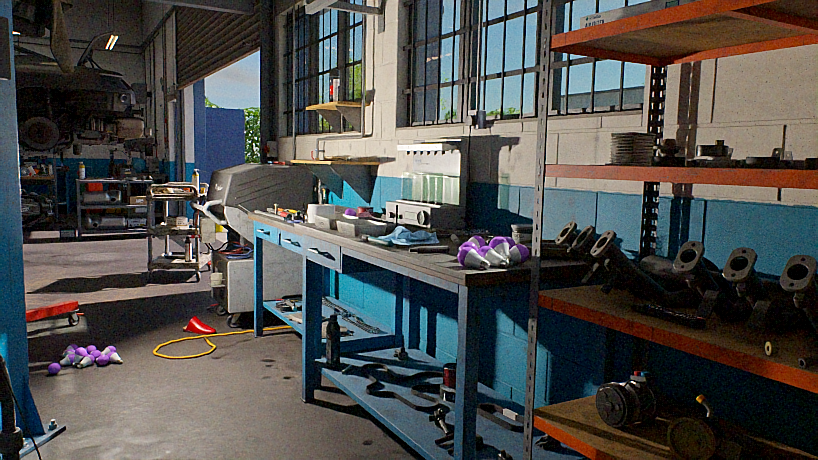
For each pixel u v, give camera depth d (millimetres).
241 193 4320
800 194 1697
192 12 8425
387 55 3749
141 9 13545
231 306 4382
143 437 2721
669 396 2088
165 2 5388
